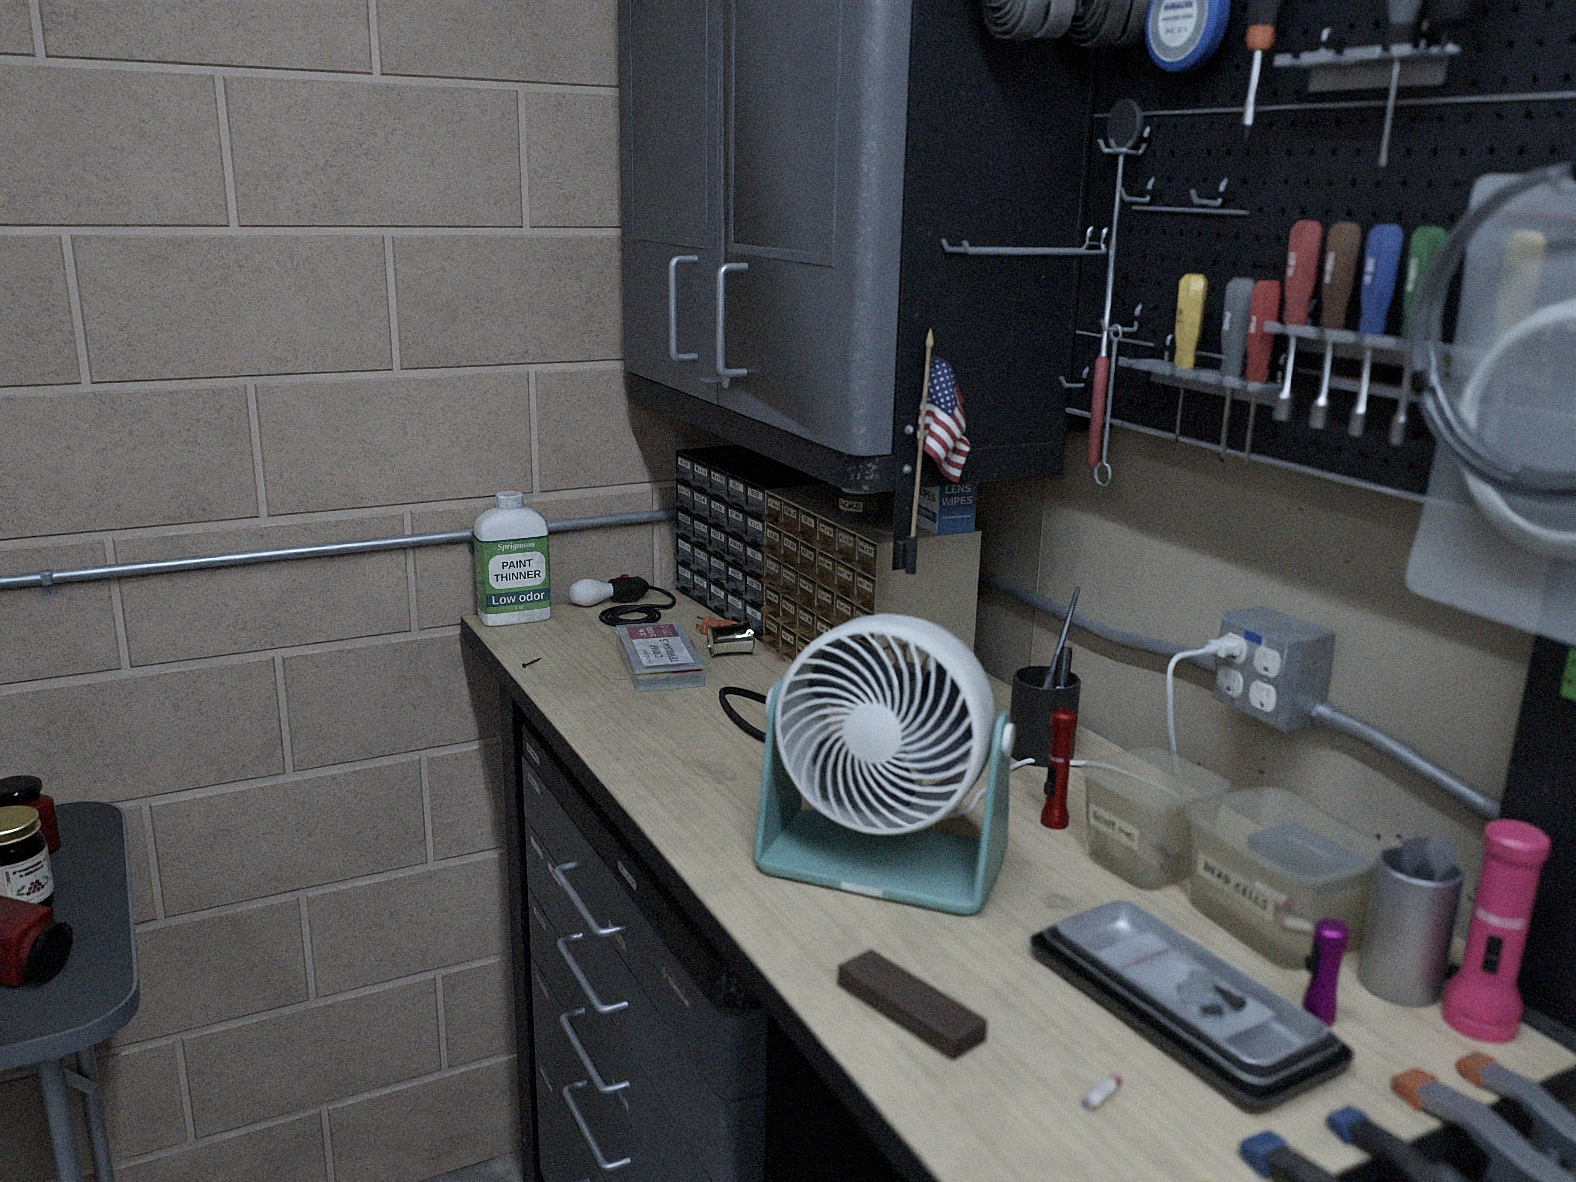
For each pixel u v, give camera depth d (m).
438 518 2.025
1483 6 1.052
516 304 1.990
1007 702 1.761
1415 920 1.099
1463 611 1.221
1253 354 1.250
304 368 1.876
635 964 1.570
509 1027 2.337
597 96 1.961
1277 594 1.418
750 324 1.638
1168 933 1.172
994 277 1.466
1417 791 1.290
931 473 1.500
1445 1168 0.998
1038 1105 0.993
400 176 1.865
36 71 1.635
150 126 1.708
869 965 1.128
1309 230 1.177
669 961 1.459
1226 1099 1.004
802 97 1.454
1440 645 1.247
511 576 1.991
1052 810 1.415
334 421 1.915
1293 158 1.233
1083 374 1.527
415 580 2.038
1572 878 1.073
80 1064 1.878
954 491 1.646
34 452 1.749
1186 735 1.568
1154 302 1.417
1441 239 1.070
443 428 1.991
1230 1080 1.005
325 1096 2.208
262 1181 2.197
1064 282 1.512
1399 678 1.293
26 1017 1.380
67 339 1.730
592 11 1.924
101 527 1.811
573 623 2.031
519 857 2.033
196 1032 2.077
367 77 1.814
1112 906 1.209
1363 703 1.334
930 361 1.458
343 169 1.828
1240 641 1.384
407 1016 2.237
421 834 2.157
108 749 1.895
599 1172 1.829
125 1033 2.021
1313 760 1.401
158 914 1.998
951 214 1.418
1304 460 1.264
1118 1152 0.946
